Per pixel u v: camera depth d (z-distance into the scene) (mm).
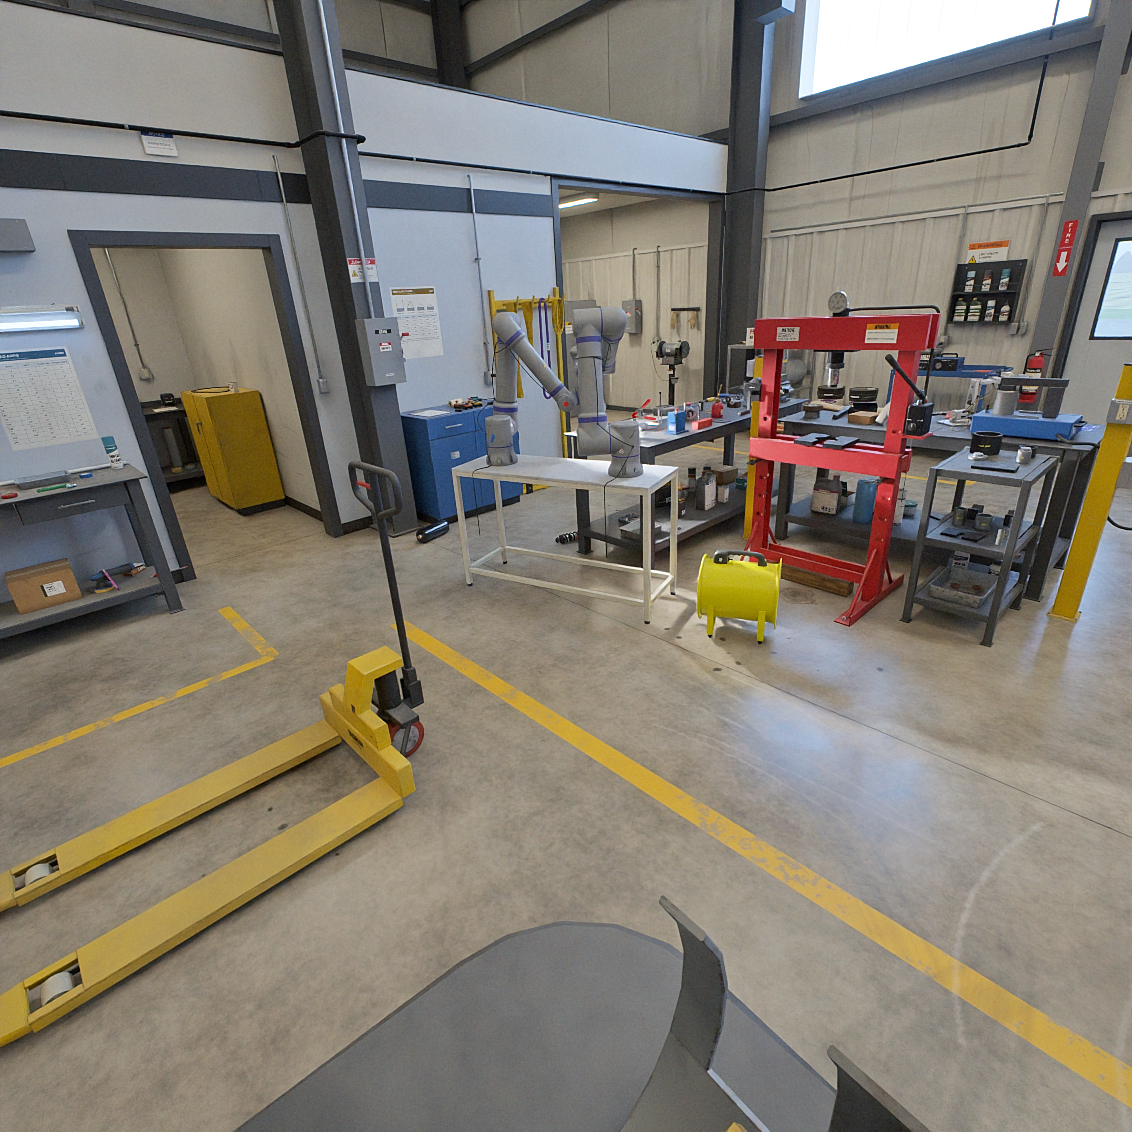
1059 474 3237
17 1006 1633
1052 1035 1501
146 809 2274
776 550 4018
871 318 3064
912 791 2243
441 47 10321
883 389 7190
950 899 1845
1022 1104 1380
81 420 3836
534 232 5757
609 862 2034
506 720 2761
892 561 4098
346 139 4098
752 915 1833
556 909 1888
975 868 1937
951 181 6237
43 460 3761
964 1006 1572
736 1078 504
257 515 5884
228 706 2984
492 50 10015
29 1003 1714
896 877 1923
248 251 4897
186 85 3772
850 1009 1580
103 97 3534
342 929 1867
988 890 1865
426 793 2372
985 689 2772
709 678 2973
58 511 3450
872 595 3545
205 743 2731
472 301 5496
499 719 2771
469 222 5282
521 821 2217
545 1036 540
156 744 2744
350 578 4350
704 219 8277
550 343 6222
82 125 3504
